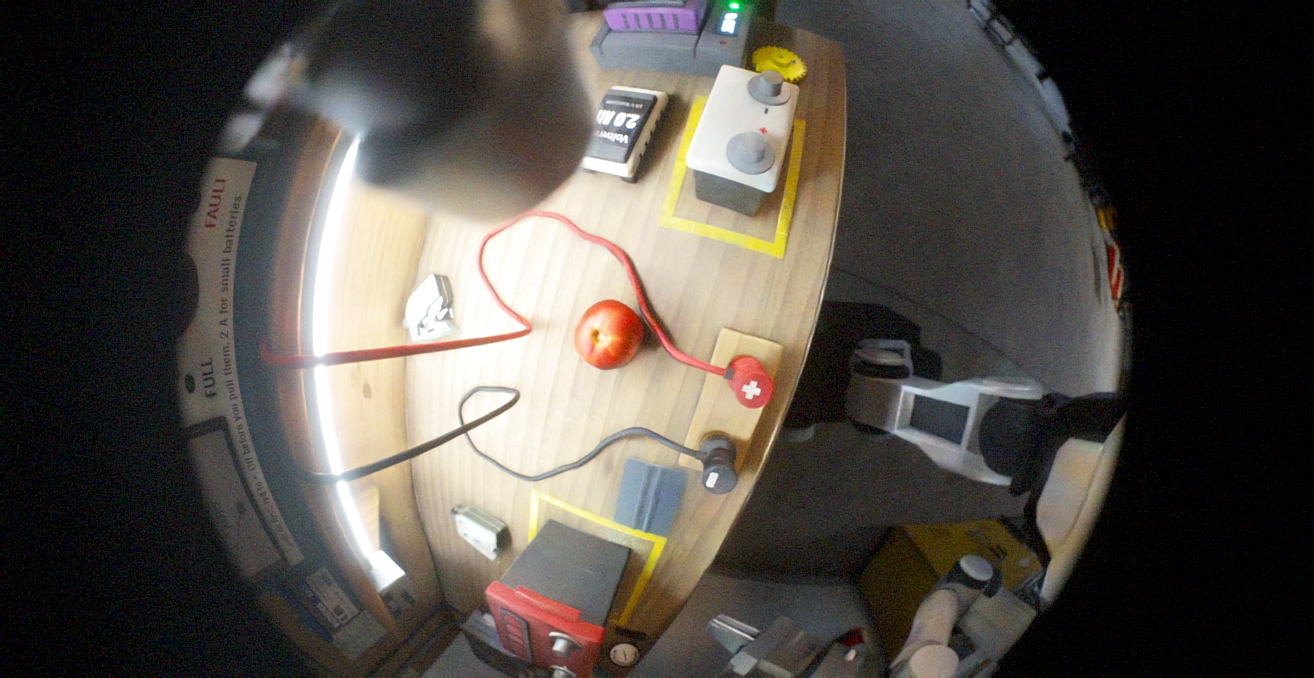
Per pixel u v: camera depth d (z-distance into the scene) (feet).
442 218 1.105
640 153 0.844
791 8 2.874
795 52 0.765
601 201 0.972
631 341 0.836
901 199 3.140
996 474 0.692
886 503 3.559
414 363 1.210
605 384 1.029
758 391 0.671
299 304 0.244
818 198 0.844
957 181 2.791
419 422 1.247
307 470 0.255
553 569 0.852
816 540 3.831
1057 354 2.198
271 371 0.218
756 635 0.639
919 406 1.382
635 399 1.015
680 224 0.928
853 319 2.999
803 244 0.872
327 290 0.673
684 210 0.928
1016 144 1.903
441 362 1.167
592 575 0.876
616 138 0.798
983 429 0.871
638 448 1.031
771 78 0.505
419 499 1.348
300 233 0.211
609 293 0.997
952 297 3.097
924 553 2.361
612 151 0.806
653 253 0.959
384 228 0.887
